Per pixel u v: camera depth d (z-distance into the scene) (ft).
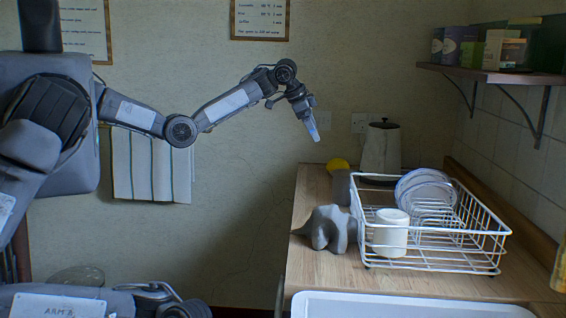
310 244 3.678
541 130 3.720
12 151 2.061
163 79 6.070
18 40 6.072
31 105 2.094
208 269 6.757
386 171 5.242
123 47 5.998
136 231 6.678
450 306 2.923
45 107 2.125
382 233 3.319
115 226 6.681
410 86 5.869
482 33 5.151
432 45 5.348
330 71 5.890
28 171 2.133
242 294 6.826
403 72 5.830
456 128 5.885
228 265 6.717
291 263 3.351
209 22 5.838
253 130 6.164
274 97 6.028
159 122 3.813
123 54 6.022
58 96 2.181
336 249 3.510
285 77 4.051
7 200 2.112
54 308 2.179
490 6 4.958
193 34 5.891
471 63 4.164
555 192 3.500
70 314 2.200
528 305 2.980
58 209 6.674
